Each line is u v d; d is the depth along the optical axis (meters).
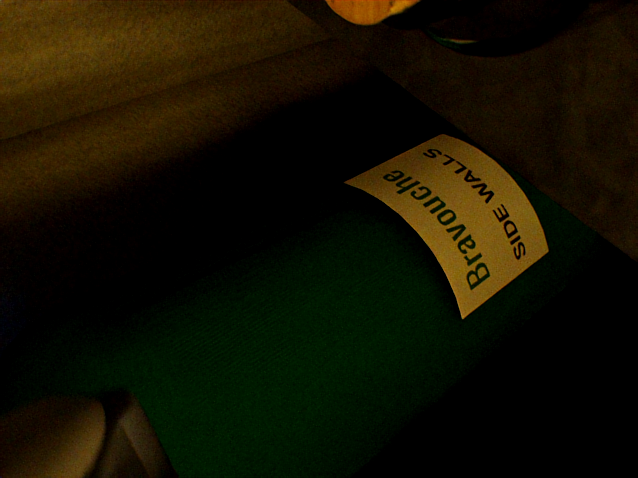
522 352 0.777
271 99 0.930
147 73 0.846
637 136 0.224
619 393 0.779
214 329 0.438
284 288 0.474
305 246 0.509
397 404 0.514
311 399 0.452
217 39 0.895
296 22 0.985
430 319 0.525
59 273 0.673
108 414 0.068
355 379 0.478
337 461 0.476
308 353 0.457
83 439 0.065
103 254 0.701
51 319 0.447
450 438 0.681
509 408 0.724
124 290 0.466
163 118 0.849
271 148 0.870
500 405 0.723
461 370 0.571
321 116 0.938
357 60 1.046
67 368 0.419
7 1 0.666
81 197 0.738
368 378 0.488
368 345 0.487
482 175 0.600
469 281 0.545
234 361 0.433
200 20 0.855
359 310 0.491
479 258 0.557
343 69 1.021
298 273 0.486
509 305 0.600
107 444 0.065
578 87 0.229
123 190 0.760
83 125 0.804
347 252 0.512
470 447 0.681
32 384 0.425
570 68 0.229
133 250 0.714
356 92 0.994
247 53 0.951
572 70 0.228
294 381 0.446
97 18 0.749
